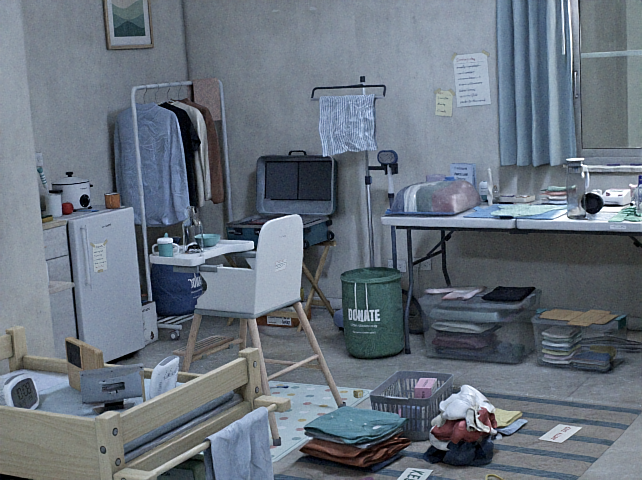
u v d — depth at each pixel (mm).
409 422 4837
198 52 7524
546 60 6321
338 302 7302
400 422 4588
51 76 6486
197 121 6815
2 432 2481
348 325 6118
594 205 5691
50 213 6051
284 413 5262
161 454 2480
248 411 2773
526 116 6338
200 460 2695
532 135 6276
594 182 6349
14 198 3263
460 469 4434
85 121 6742
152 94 7278
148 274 6796
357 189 7104
